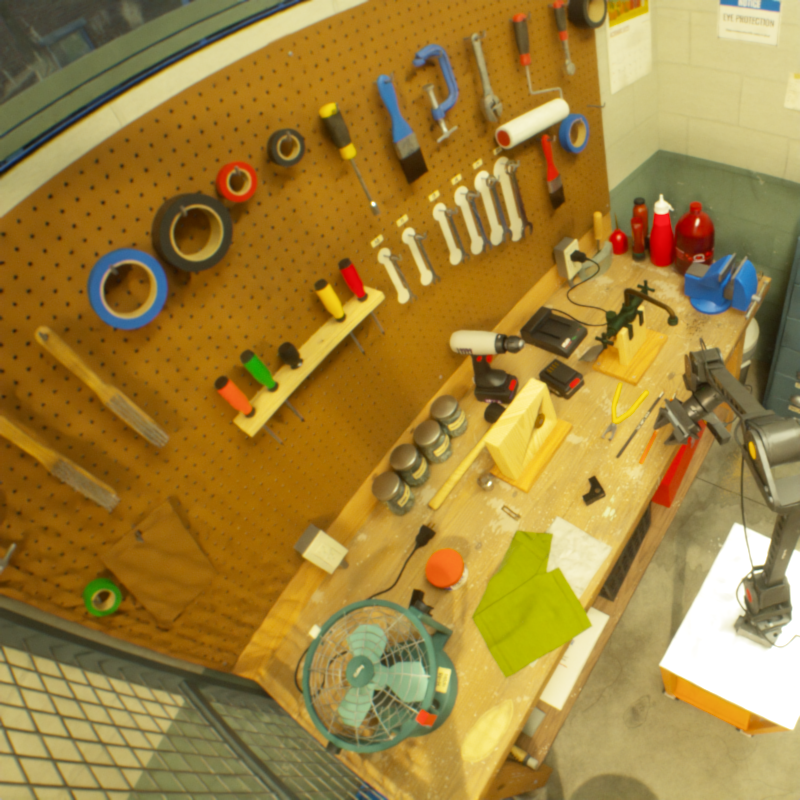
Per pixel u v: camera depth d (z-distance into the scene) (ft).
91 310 1.492
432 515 3.927
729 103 5.458
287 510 3.038
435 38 2.723
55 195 1.175
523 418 3.824
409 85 2.675
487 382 4.366
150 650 2.193
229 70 1.651
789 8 4.303
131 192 1.485
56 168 1.167
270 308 2.459
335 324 2.870
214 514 2.468
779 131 5.495
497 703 3.158
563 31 3.501
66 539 1.581
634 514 3.994
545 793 5.123
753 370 8.697
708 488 7.442
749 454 2.622
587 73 4.237
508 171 3.778
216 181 1.813
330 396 3.129
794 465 7.681
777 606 3.513
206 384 2.212
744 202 6.503
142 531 1.950
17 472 1.304
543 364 4.831
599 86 4.497
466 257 3.919
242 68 1.704
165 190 1.634
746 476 7.563
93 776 1.118
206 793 1.605
